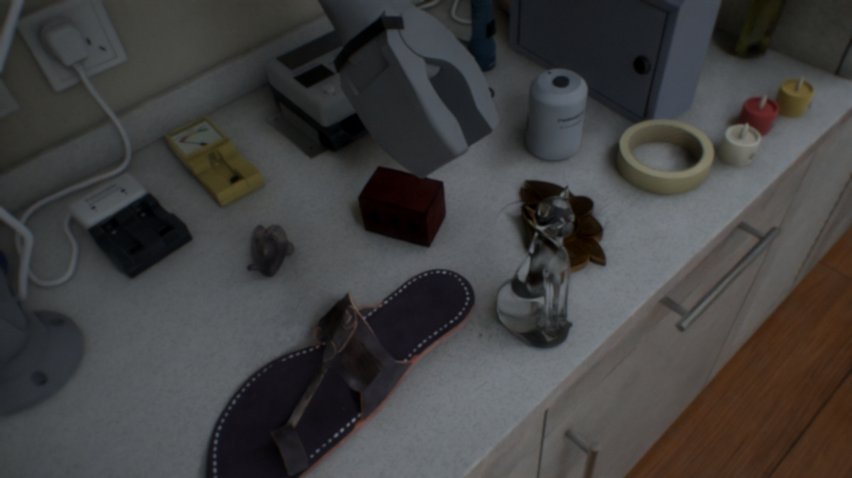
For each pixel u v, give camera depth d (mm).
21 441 577
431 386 591
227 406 579
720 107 824
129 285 684
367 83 568
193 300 667
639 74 766
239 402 581
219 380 606
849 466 1394
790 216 1062
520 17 882
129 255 692
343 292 664
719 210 713
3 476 557
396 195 678
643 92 775
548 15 837
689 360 1128
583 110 740
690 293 872
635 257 676
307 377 594
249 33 857
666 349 951
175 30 788
